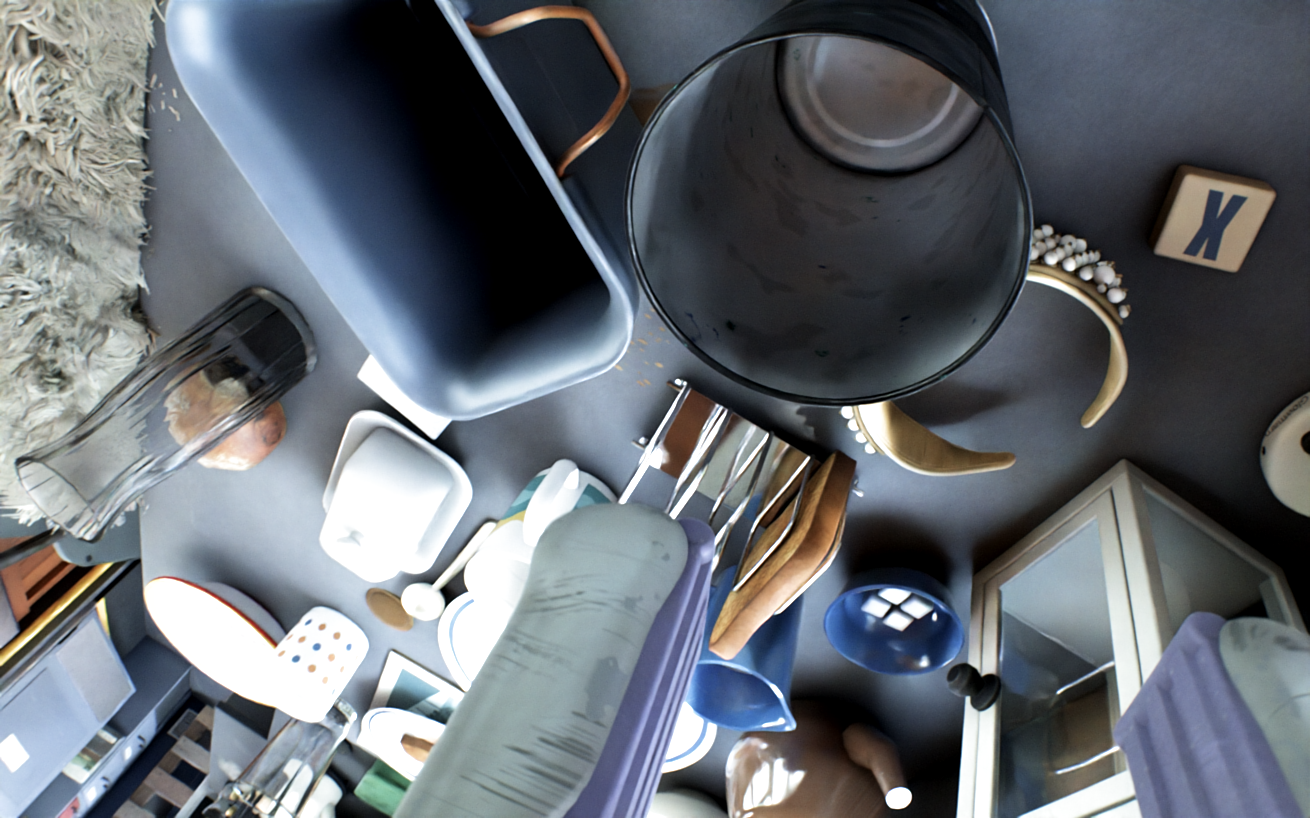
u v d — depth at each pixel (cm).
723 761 73.2
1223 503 41.0
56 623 238.6
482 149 41.7
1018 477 44.6
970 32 22.8
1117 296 32.9
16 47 42.6
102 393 67.6
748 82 30.7
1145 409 39.5
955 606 48.3
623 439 52.8
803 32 16.6
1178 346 36.9
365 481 55.9
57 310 58.4
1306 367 35.2
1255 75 29.3
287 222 32.8
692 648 6.1
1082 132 33.0
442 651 72.7
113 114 47.7
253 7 30.0
